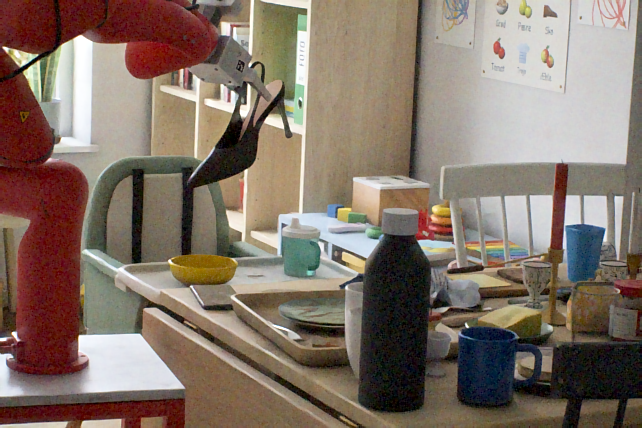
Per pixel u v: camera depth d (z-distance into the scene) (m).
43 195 2.533
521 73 4.560
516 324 2.659
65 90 6.071
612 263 2.942
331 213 4.863
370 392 2.282
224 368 2.620
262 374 2.546
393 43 4.982
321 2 4.855
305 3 4.915
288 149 5.329
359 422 2.295
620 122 4.186
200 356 2.703
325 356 2.475
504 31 4.625
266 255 3.462
